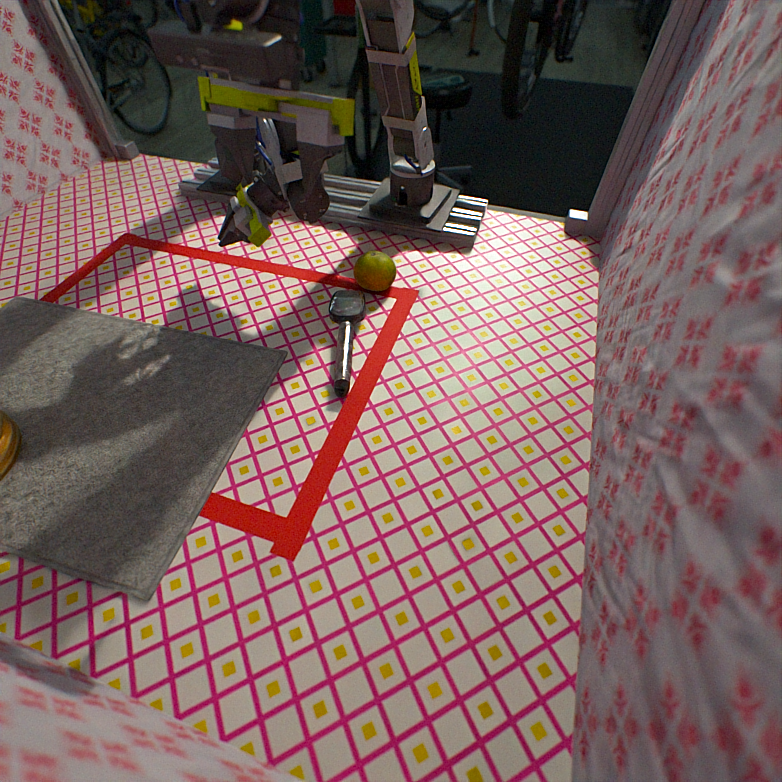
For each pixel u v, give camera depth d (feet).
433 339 2.317
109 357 2.220
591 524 1.615
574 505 1.726
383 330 2.359
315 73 14.116
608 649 1.196
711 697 0.756
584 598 1.479
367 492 1.764
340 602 1.501
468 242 2.831
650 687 0.947
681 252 1.440
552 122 11.365
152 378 2.130
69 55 3.148
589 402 2.052
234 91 1.470
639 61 14.993
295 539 1.640
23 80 3.015
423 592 1.523
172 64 1.219
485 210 3.076
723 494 0.878
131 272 2.702
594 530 1.566
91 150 3.615
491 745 1.253
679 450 1.106
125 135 10.955
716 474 0.920
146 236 2.961
